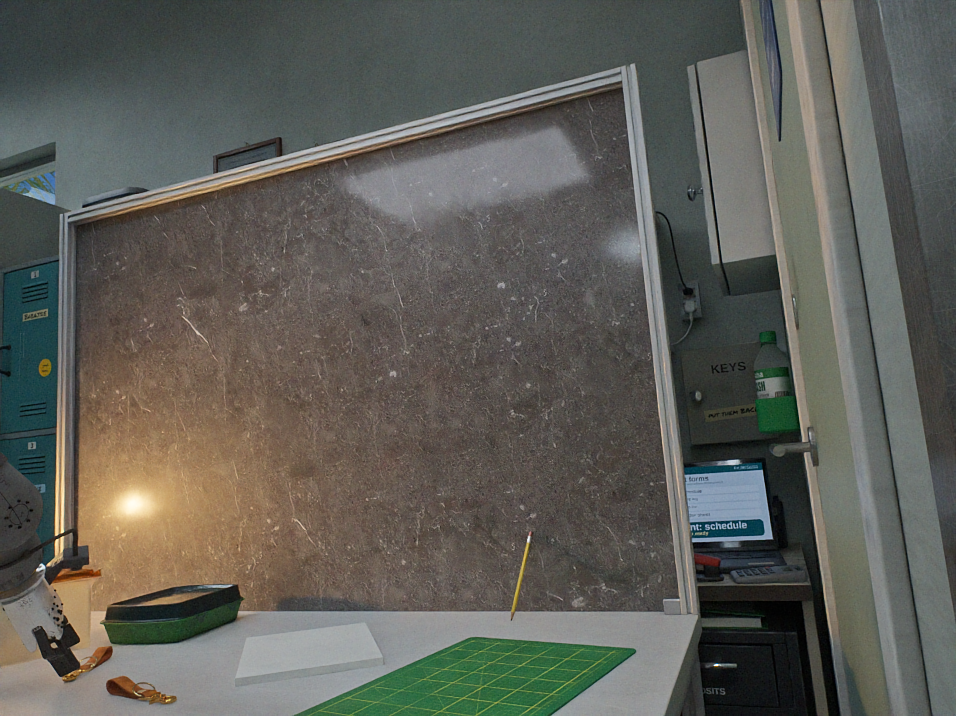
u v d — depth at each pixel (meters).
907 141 0.264
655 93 2.137
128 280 1.889
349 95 2.562
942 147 0.259
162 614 1.362
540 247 1.484
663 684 0.906
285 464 1.649
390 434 1.560
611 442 1.387
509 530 1.440
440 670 1.034
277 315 1.704
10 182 3.506
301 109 2.637
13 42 3.321
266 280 1.727
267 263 1.732
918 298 0.273
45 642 1.078
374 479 1.562
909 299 0.290
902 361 0.330
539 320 1.467
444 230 1.569
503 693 0.909
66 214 1.958
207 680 1.085
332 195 1.685
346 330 1.630
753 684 1.340
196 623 1.408
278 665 1.094
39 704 1.025
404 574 1.512
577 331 1.435
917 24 0.267
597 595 1.364
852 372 0.410
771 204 1.277
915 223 0.262
